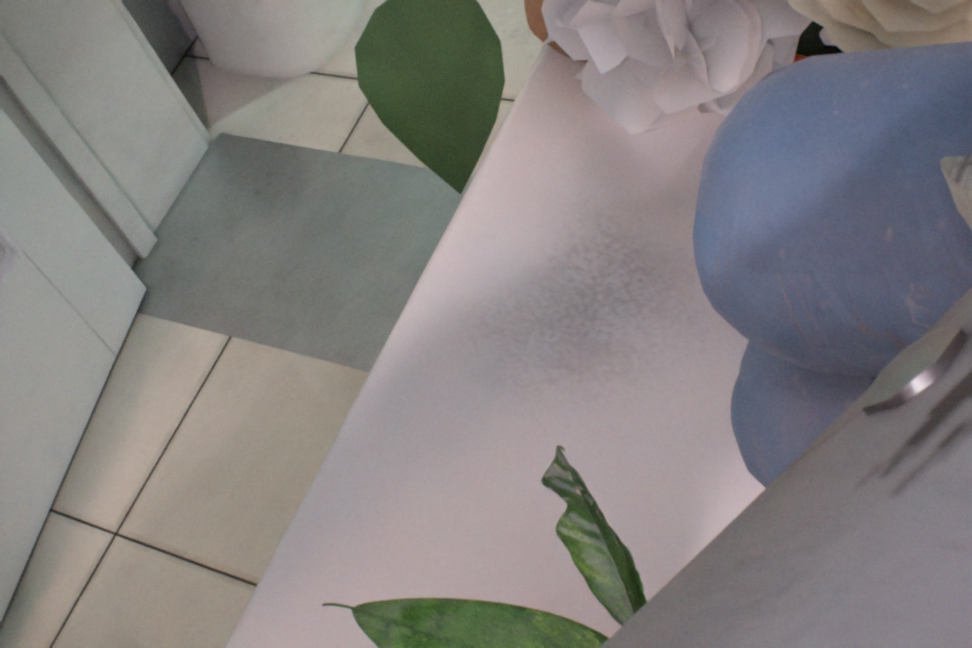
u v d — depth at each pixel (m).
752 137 0.065
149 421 1.770
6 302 1.641
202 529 1.653
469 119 0.396
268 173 1.949
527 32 1.959
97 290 1.794
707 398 0.528
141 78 1.873
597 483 0.522
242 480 1.676
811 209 0.062
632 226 0.584
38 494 1.707
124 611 1.622
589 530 0.365
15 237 1.650
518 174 0.619
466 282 0.594
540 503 0.524
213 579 1.610
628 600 0.393
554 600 0.501
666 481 0.514
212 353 1.802
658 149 0.603
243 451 1.699
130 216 1.886
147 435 1.759
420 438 0.557
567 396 0.547
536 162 0.620
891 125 0.060
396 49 0.395
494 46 0.381
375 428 0.566
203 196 1.962
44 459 1.715
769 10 0.391
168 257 1.916
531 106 0.640
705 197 0.067
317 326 1.768
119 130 1.856
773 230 0.063
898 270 0.060
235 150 1.995
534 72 0.652
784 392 0.076
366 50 0.396
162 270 1.905
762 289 0.065
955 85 0.060
